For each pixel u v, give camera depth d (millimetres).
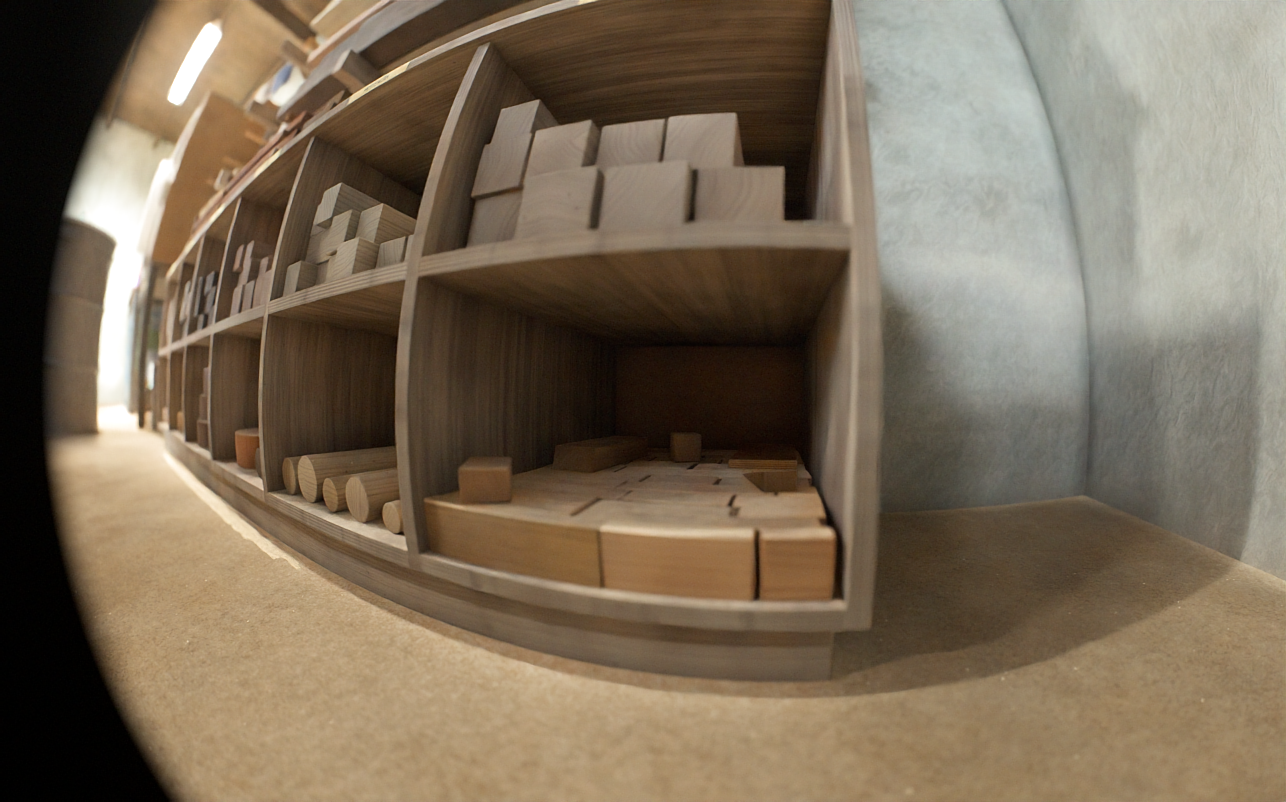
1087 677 222
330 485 284
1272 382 274
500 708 199
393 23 432
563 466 467
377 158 397
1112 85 514
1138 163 516
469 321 343
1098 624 293
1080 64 596
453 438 321
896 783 165
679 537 266
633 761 181
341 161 344
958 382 816
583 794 144
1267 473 273
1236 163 274
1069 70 650
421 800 92
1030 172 829
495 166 301
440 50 260
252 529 264
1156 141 444
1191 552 378
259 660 101
